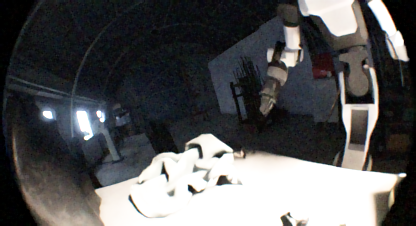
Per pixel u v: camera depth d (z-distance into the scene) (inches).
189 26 252.14
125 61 220.31
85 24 57.64
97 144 141.28
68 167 7.50
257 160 16.45
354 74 8.64
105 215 8.74
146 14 143.92
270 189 10.38
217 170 13.40
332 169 8.23
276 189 10.03
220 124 161.74
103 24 84.18
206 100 358.01
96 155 125.83
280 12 15.83
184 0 156.52
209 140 18.43
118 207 10.81
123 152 140.81
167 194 12.99
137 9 117.24
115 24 105.60
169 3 148.86
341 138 44.00
